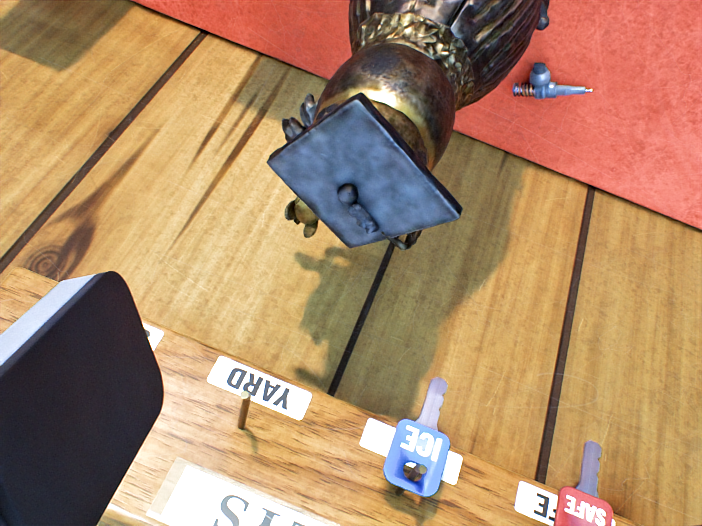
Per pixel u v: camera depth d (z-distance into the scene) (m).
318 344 0.405
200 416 0.346
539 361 0.431
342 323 0.417
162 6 0.536
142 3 0.540
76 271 0.399
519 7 0.322
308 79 0.539
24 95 0.468
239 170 0.470
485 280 0.460
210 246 0.429
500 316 0.445
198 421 0.345
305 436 0.352
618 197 0.535
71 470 0.081
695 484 0.404
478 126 0.524
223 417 0.348
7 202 0.416
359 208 0.277
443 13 0.302
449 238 0.474
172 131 0.478
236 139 0.486
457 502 0.349
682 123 0.472
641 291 0.484
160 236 0.426
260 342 0.398
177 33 0.538
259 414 0.353
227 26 0.530
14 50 0.490
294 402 0.361
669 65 0.447
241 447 0.342
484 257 0.471
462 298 0.447
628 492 0.392
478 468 0.362
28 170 0.433
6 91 0.467
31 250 0.401
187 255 0.422
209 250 0.427
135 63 0.509
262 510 0.326
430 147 0.284
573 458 0.397
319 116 0.281
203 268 0.419
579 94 0.473
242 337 0.397
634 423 0.420
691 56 0.439
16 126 0.451
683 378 0.447
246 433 0.346
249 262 0.428
